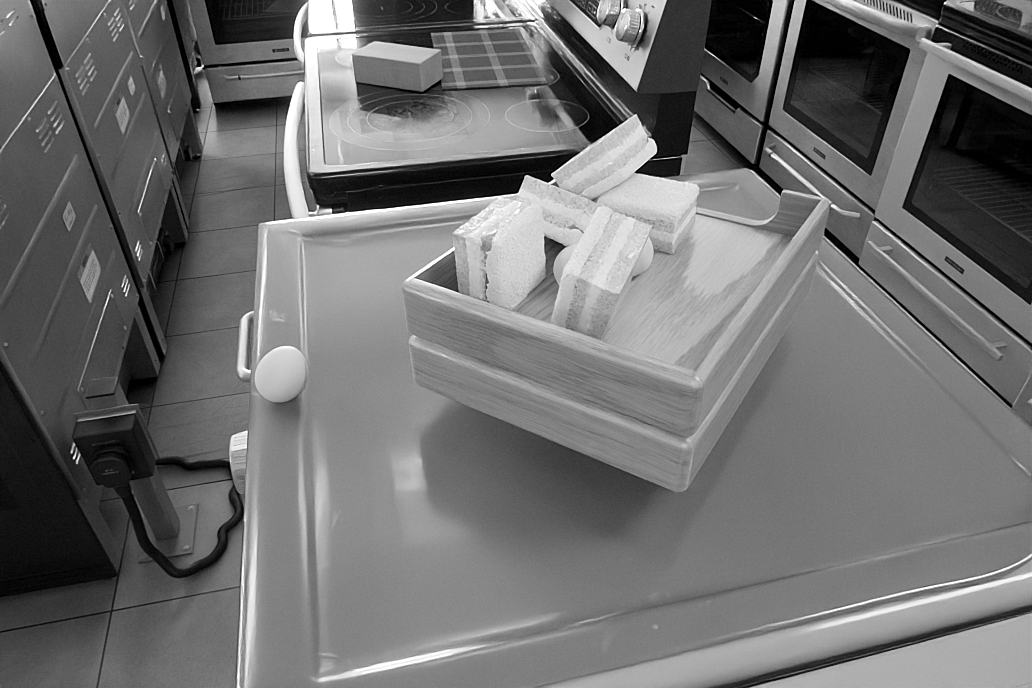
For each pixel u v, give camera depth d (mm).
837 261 871
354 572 554
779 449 650
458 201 988
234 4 3991
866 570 545
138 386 2188
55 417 1432
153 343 2177
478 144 1304
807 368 733
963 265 2123
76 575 1620
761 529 583
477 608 531
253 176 3248
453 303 583
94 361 1667
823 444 654
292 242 907
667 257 718
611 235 558
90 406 1607
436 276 636
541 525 587
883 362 740
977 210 2415
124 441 1474
